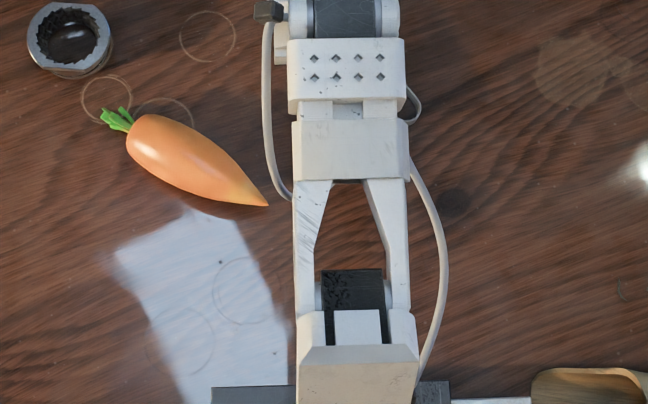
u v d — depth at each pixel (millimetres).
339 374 449
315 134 471
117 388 705
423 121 766
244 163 752
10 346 709
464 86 775
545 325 728
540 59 784
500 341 724
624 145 768
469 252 741
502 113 771
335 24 477
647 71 785
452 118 768
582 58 785
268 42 482
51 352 709
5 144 749
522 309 731
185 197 743
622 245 747
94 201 740
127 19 779
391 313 449
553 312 731
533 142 765
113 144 752
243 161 752
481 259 740
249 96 766
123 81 766
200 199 743
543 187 756
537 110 772
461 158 760
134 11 781
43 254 728
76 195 740
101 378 706
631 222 752
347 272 471
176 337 716
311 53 470
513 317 729
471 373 717
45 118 755
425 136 763
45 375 705
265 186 748
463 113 769
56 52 770
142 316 719
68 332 714
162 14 781
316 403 472
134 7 782
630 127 772
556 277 738
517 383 717
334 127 472
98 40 747
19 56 768
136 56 771
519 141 765
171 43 775
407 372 450
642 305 735
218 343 716
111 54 771
